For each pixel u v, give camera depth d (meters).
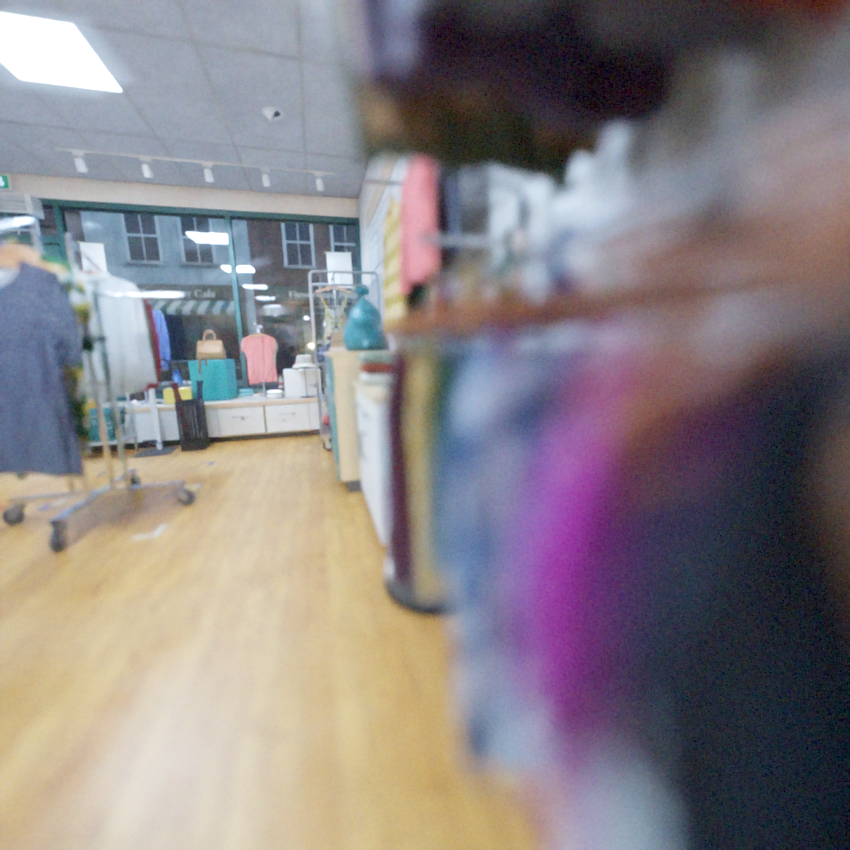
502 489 0.464
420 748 0.911
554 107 0.562
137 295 2.153
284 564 1.714
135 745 0.937
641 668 0.157
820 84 0.487
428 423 0.791
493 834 0.748
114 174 3.927
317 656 1.193
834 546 0.158
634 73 0.589
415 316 0.747
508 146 0.756
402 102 0.626
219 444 4.015
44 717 1.017
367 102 0.621
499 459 0.457
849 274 0.155
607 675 0.263
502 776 0.848
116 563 1.760
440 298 0.977
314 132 3.260
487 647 0.501
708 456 0.150
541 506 0.248
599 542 0.243
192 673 1.142
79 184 3.999
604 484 0.235
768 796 0.166
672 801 0.155
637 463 0.190
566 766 0.281
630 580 0.251
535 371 0.455
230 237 4.438
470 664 0.493
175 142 3.366
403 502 0.961
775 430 0.143
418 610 1.355
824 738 0.180
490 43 0.504
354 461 2.527
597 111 0.606
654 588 0.154
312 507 2.331
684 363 0.185
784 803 0.176
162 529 2.088
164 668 1.163
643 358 0.235
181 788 0.842
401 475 0.945
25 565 1.765
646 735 0.157
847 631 0.169
